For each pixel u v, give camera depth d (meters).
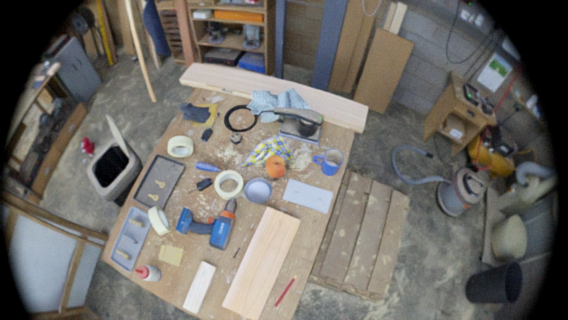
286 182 1.060
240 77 1.215
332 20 1.383
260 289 0.888
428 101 2.156
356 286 1.499
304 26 1.969
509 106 1.546
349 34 1.789
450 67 1.655
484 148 1.818
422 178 2.075
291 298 0.899
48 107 2.393
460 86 1.579
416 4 1.285
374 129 2.235
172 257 0.933
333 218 1.674
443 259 1.814
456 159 2.173
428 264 1.802
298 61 2.423
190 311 0.865
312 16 1.830
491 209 1.871
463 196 1.615
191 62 1.969
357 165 2.092
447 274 1.767
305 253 0.961
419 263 1.806
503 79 1.362
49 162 1.888
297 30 2.040
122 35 2.584
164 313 1.626
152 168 1.065
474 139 1.918
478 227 1.918
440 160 2.155
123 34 2.379
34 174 1.689
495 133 1.693
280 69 2.022
